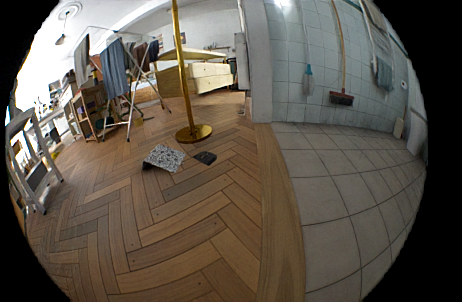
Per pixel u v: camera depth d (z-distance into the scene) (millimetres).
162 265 219
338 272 102
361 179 311
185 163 598
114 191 453
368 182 280
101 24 1301
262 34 585
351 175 351
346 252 136
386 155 331
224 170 530
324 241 202
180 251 260
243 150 639
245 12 518
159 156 587
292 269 174
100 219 316
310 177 413
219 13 2649
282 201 358
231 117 1082
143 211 373
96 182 503
